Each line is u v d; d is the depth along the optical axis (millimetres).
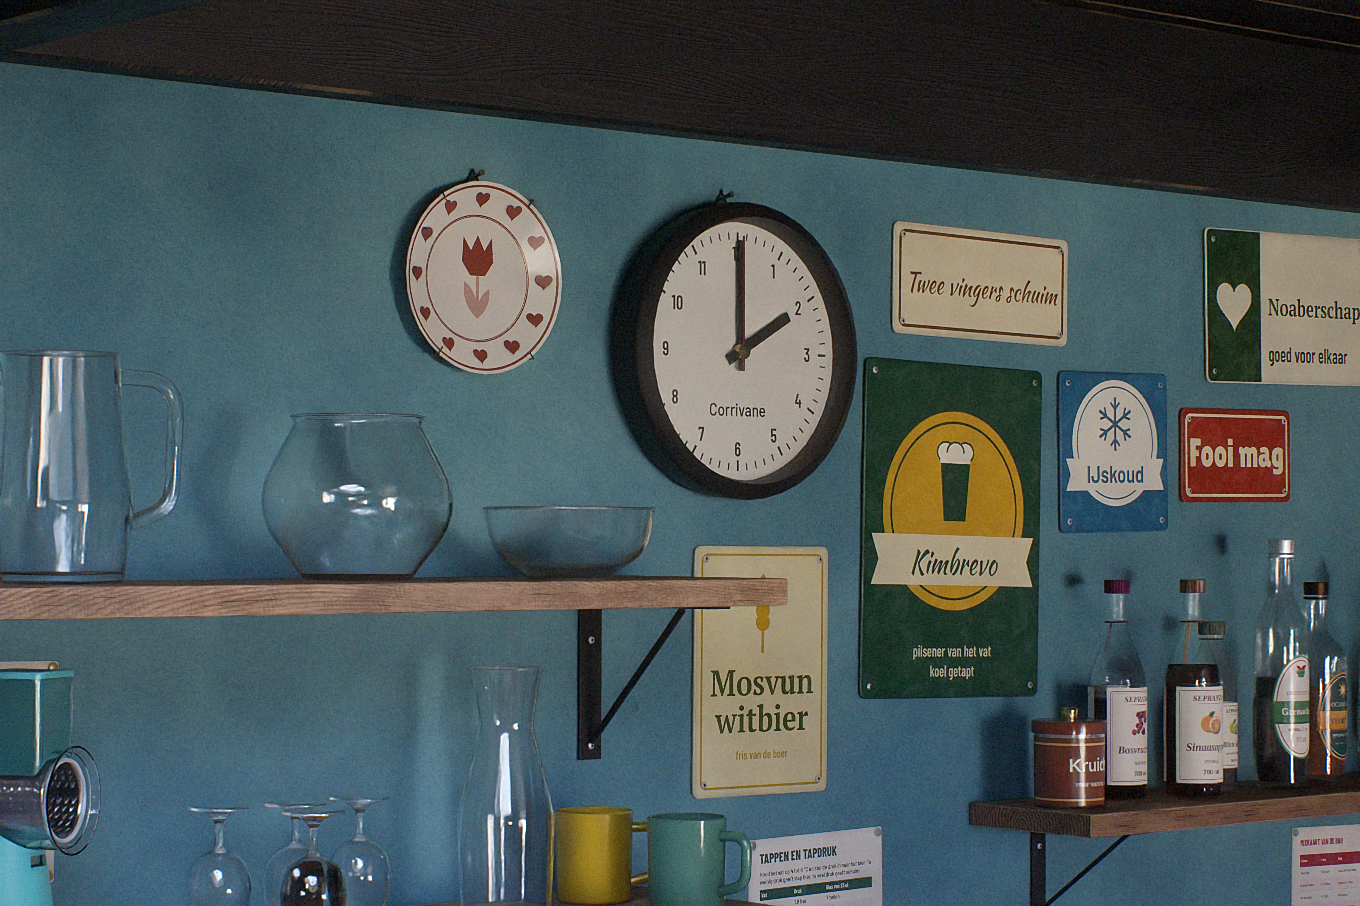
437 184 3189
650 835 3096
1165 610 3922
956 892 3666
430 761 3169
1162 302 3930
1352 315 4176
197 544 2993
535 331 3242
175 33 2930
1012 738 3734
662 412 3305
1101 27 3789
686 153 3411
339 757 3096
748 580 3114
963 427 3681
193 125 2999
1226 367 4001
